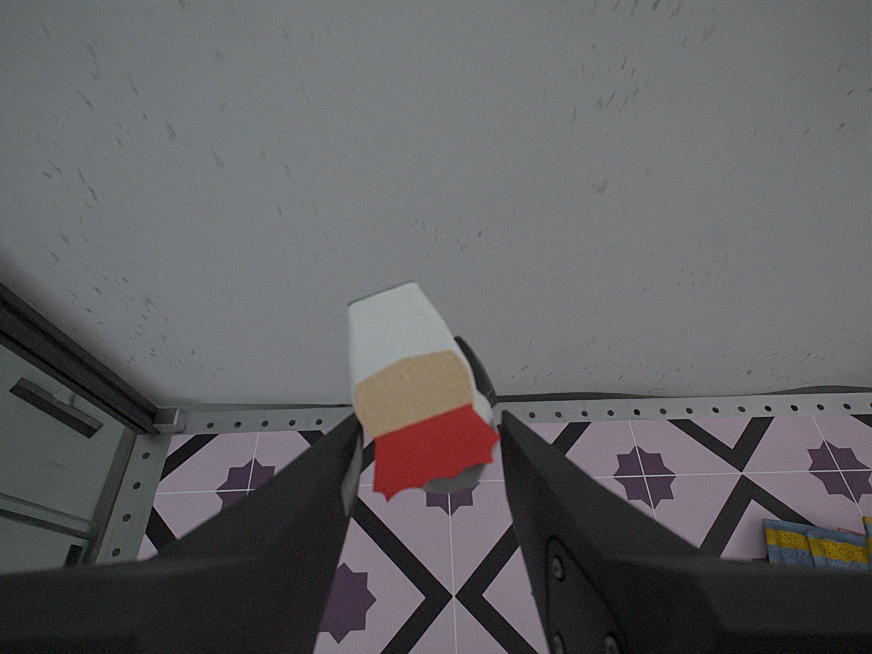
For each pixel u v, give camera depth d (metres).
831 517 0.396
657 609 0.055
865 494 0.406
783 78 0.198
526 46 0.180
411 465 0.095
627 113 0.207
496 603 0.359
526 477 0.099
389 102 0.196
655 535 0.073
